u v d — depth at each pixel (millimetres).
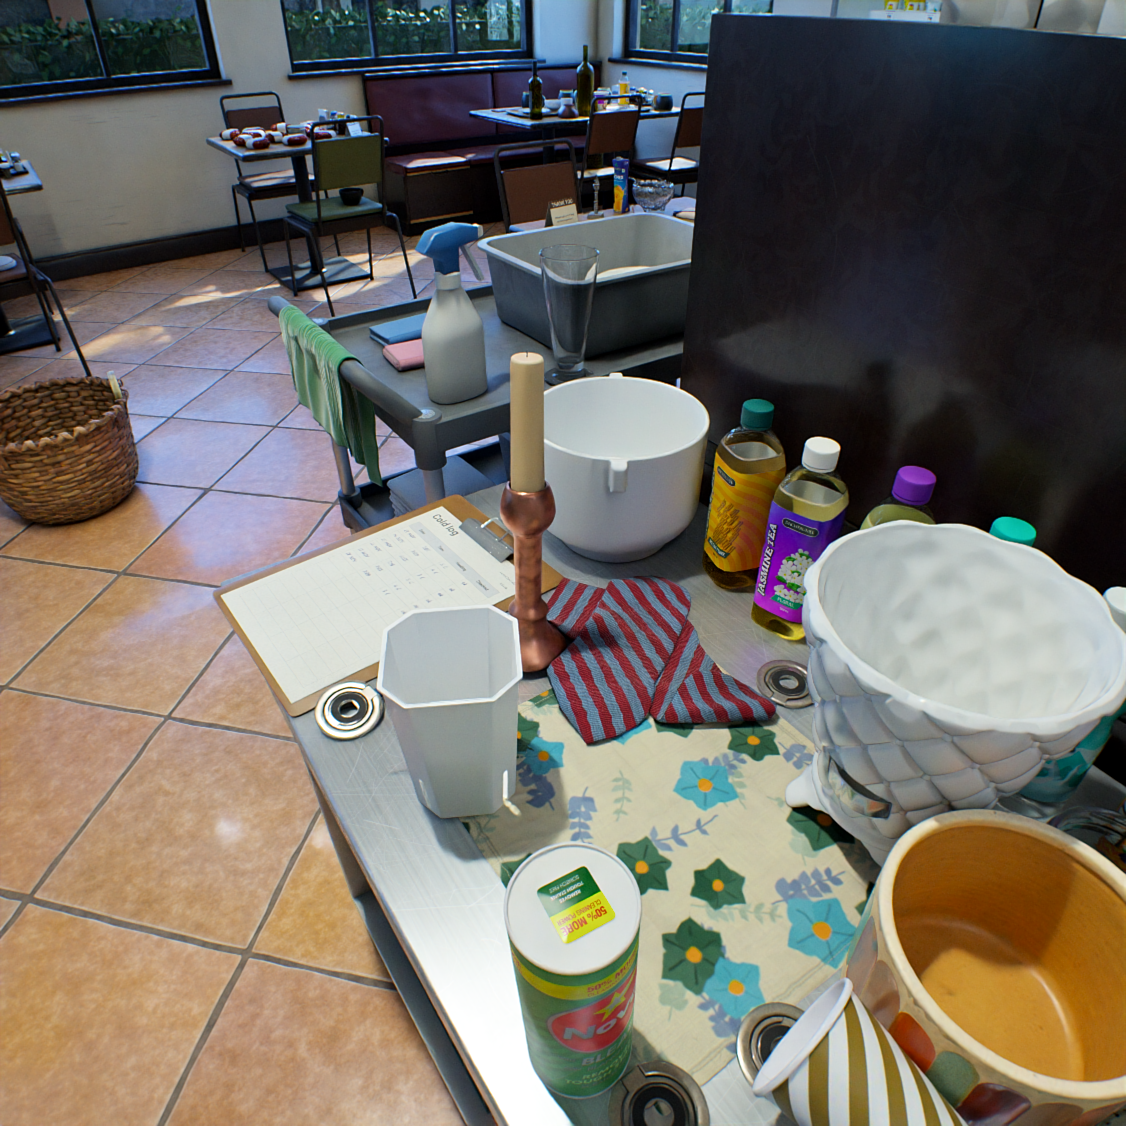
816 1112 360
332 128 3999
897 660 594
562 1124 435
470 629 597
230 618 790
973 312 621
